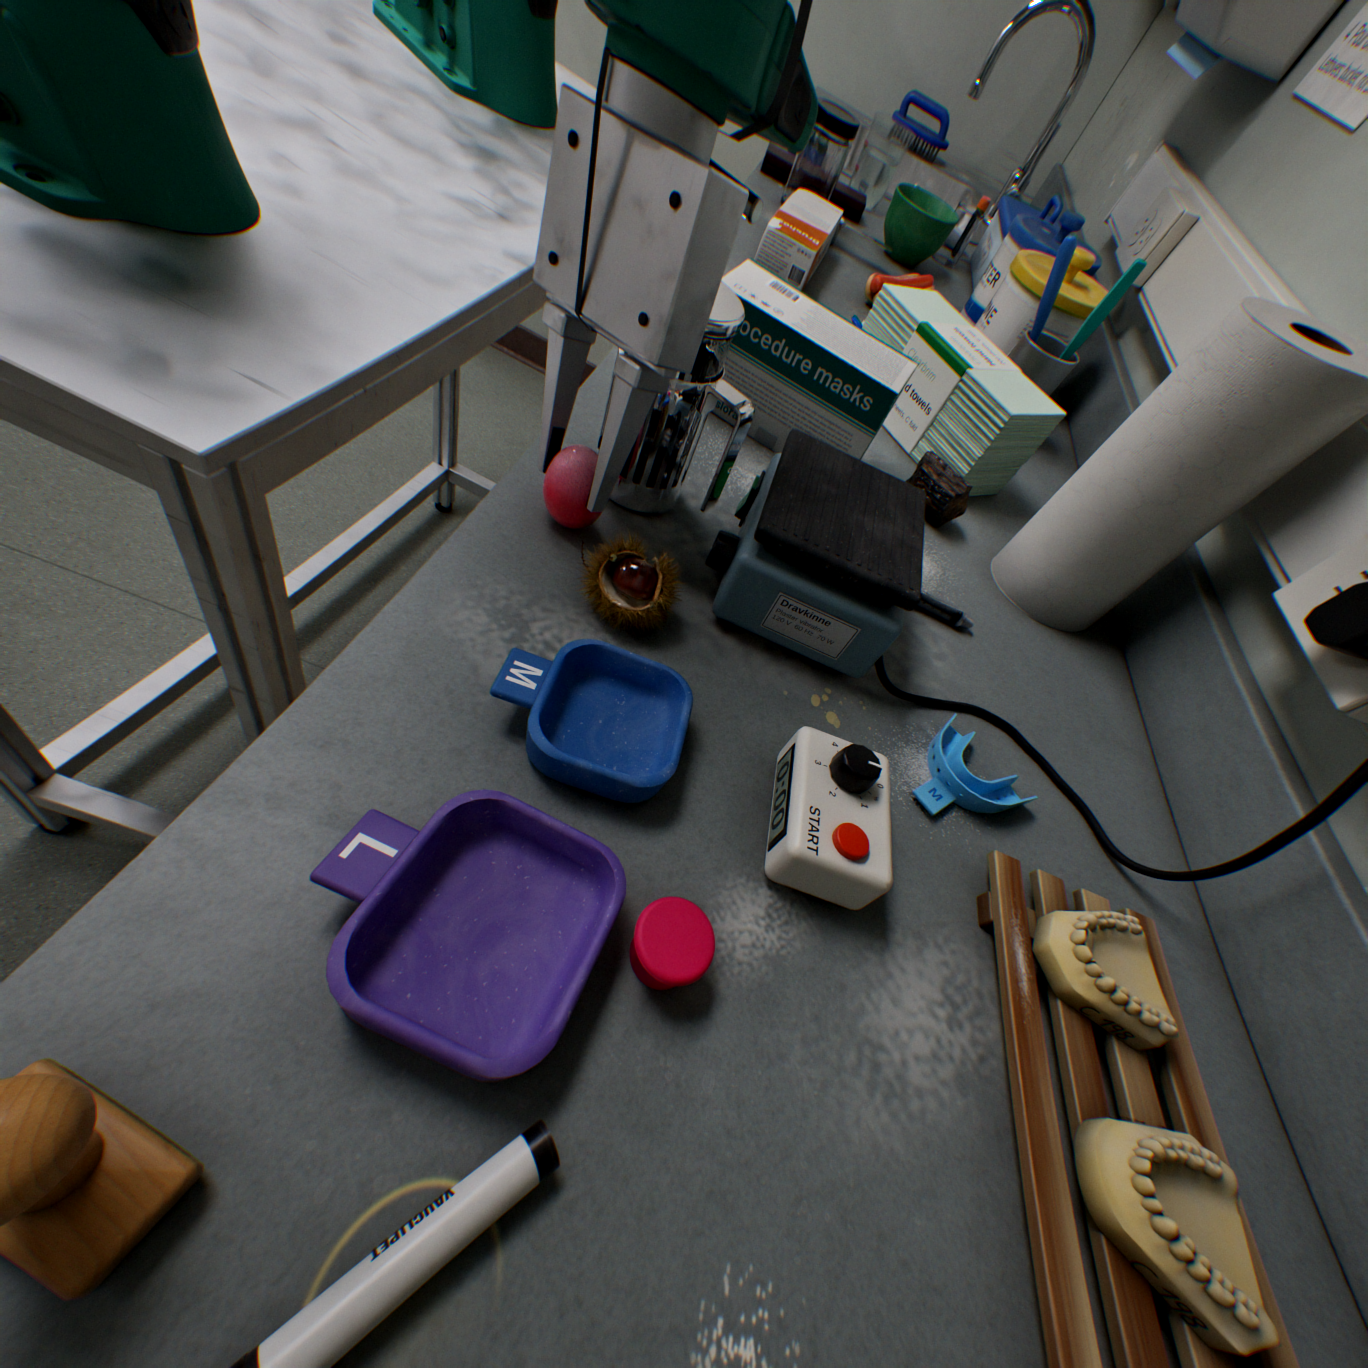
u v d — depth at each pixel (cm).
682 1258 26.6
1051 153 165.7
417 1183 25.2
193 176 53.2
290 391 48.2
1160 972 40.3
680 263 35.3
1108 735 56.2
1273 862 44.7
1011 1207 31.9
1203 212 88.7
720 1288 26.6
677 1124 28.9
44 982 25.6
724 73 32.6
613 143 36.2
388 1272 22.7
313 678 134.2
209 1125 24.6
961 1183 31.7
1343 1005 39.0
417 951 28.8
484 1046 27.5
